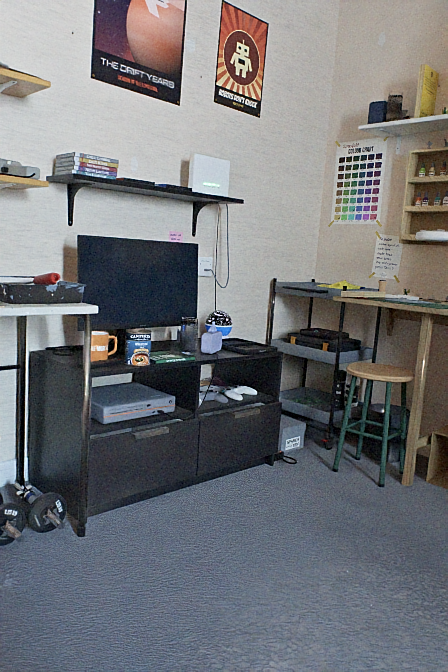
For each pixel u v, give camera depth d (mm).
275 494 2154
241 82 2556
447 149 2478
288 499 2118
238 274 2734
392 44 2722
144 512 1938
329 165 3024
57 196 2051
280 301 2974
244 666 1249
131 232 2287
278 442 2414
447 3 2519
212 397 2256
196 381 2070
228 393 2318
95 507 1889
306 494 2173
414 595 1560
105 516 1891
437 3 2551
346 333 2825
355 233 2929
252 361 2485
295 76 2787
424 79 2461
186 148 2407
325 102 2969
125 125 2193
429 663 1298
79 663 1226
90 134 2100
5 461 2067
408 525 1974
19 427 2034
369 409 2605
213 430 2135
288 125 2807
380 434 2563
